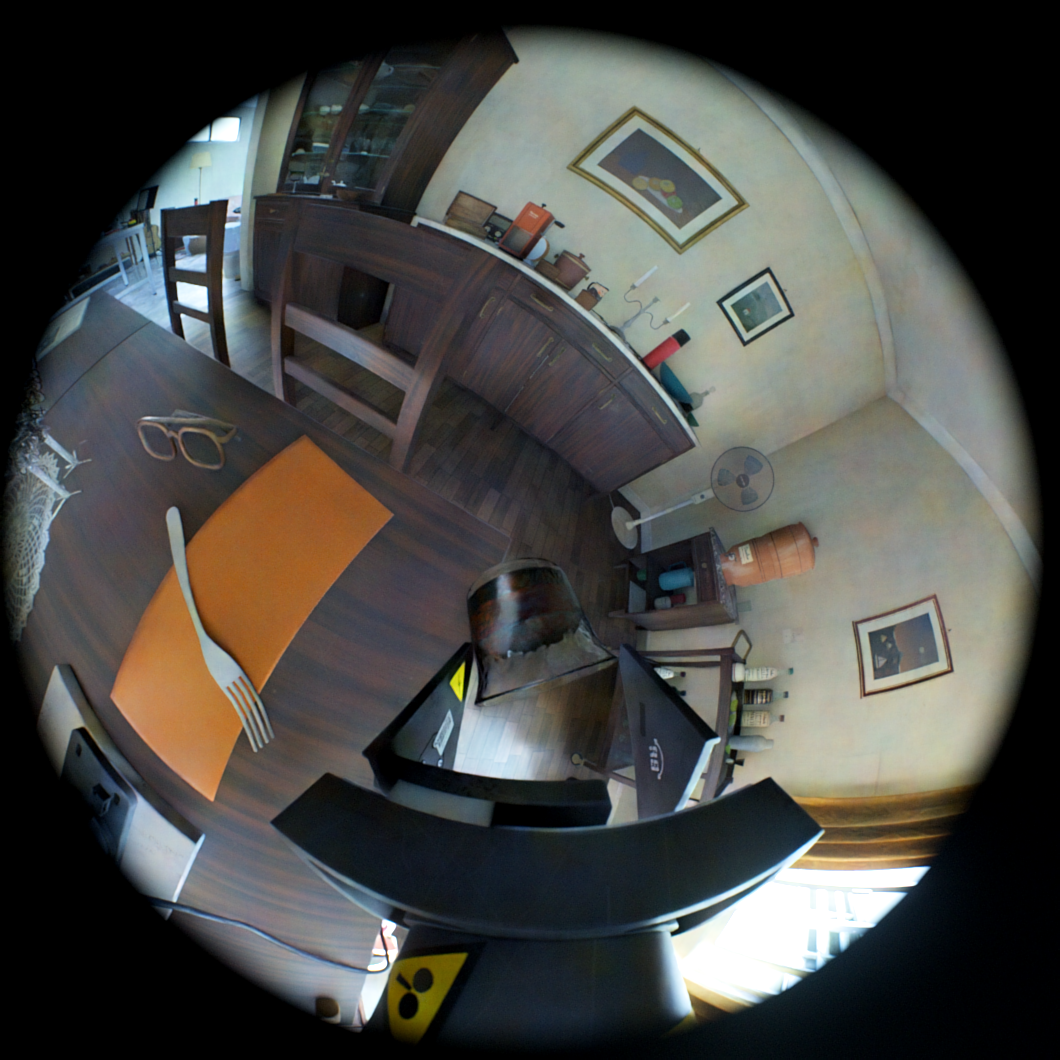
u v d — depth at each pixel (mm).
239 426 103
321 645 116
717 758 450
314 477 141
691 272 523
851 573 470
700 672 1025
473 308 185
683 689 1050
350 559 145
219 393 86
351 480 159
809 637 582
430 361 235
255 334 535
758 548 755
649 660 1160
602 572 1507
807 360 513
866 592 366
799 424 838
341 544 143
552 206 419
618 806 822
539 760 844
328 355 837
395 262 132
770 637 775
